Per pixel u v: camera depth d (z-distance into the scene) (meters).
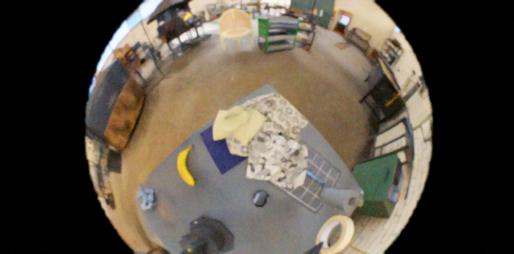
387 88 0.705
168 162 0.395
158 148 1.116
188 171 0.385
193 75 1.614
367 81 1.710
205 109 1.318
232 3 3.849
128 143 1.120
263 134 0.416
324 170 0.382
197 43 2.157
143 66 2.581
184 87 1.507
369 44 2.043
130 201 0.660
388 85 0.659
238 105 0.497
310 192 0.353
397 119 0.698
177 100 1.407
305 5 2.979
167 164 0.391
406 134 0.300
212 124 0.463
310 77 1.540
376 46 1.847
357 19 1.490
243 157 0.407
